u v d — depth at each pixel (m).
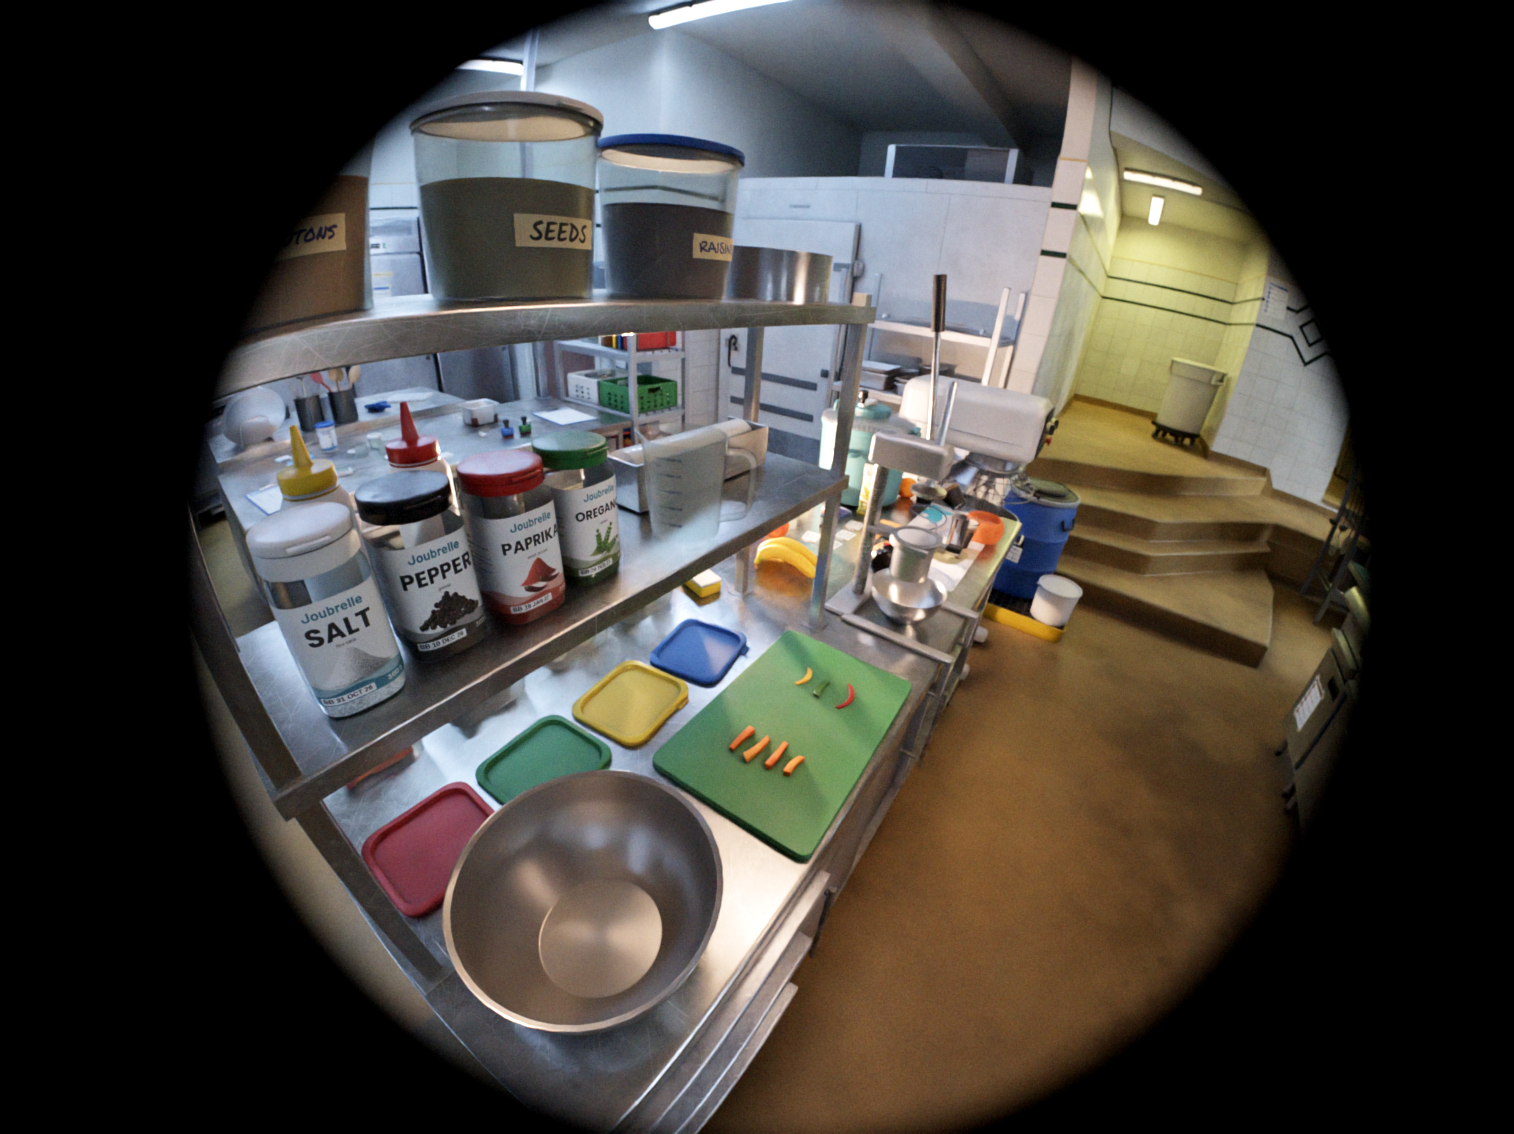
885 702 0.985
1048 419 1.925
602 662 1.034
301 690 0.415
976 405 1.979
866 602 1.313
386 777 0.745
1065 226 2.388
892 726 0.953
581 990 0.536
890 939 1.415
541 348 2.941
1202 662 2.718
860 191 3.214
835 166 4.767
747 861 0.705
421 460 0.510
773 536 1.555
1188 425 4.555
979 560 1.574
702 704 0.960
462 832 0.687
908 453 1.077
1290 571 3.636
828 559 1.109
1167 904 1.503
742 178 3.840
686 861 0.640
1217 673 2.636
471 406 2.553
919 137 4.675
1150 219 4.753
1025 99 3.323
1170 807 1.856
